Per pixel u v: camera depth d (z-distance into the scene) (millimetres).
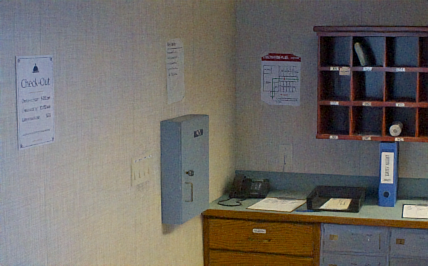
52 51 2514
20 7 2325
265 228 3843
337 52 4212
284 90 4331
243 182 4288
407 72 4111
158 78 3356
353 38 3959
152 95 3301
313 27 3964
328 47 4210
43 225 2494
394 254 3688
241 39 4377
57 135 2564
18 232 2355
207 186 3709
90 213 2801
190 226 3790
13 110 2311
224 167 4266
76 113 2682
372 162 4229
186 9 3644
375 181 4213
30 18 2381
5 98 2269
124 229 3078
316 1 4227
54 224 2560
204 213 3910
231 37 4311
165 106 3442
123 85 3030
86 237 2777
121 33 2996
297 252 3807
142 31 3181
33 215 2435
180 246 3670
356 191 4112
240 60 4392
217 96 4115
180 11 3573
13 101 2310
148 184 3291
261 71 4360
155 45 3313
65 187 2624
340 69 3960
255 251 3880
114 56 2946
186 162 3433
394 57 4123
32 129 2408
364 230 3719
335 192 4143
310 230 3775
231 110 4353
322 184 4304
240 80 4404
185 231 3727
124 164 3061
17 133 2333
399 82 4129
